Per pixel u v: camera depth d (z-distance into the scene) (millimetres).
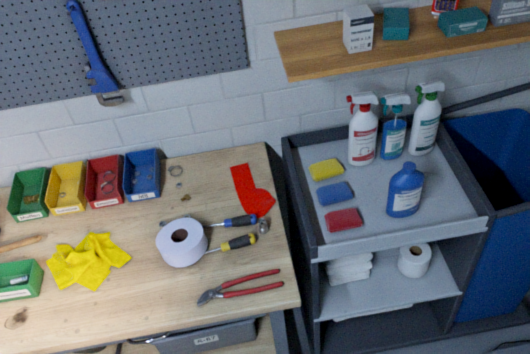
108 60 1467
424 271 1803
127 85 1538
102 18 1371
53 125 1631
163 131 1719
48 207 1621
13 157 1703
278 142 1839
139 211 1633
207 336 1887
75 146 1709
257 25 1483
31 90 1500
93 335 1352
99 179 1745
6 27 1348
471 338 2162
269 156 1887
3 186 1792
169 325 1356
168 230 1493
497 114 1796
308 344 2214
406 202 1482
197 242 1442
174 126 1711
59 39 1396
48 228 1621
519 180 1891
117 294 1430
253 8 1440
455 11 1408
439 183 1617
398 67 1672
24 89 1494
